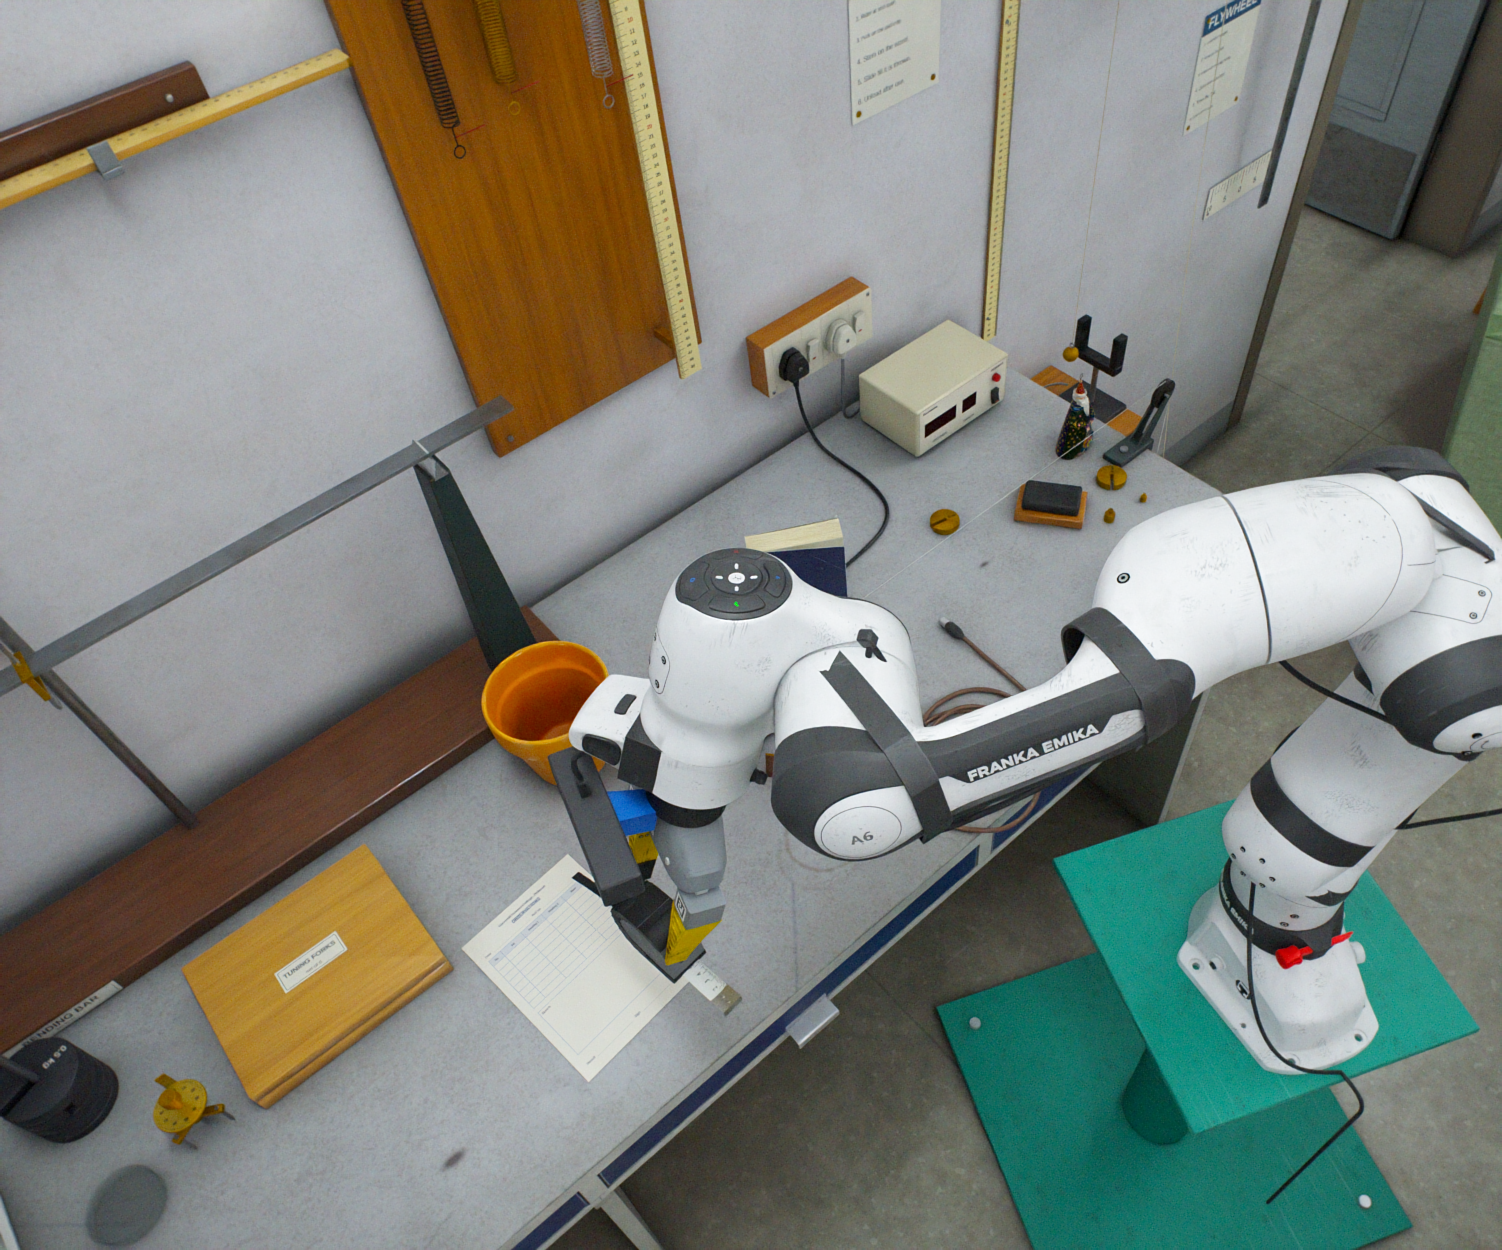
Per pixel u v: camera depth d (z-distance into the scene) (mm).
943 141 1530
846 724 677
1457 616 701
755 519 1572
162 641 1189
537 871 1261
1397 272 3099
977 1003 1935
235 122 952
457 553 1220
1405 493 675
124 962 1199
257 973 1172
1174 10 1694
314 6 941
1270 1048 1115
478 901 1243
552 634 1434
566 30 1079
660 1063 1120
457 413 1268
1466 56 2915
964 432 1648
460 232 1127
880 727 669
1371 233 3217
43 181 847
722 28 1207
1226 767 2196
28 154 859
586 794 813
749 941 1191
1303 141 2185
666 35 1169
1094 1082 1842
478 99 1061
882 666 718
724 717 724
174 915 1229
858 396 1730
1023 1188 1753
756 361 1511
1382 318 2984
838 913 1203
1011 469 1594
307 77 923
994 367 1608
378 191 1065
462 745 1343
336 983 1159
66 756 1192
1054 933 2016
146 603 1031
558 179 1164
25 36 829
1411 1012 1243
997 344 1897
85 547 1077
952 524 1523
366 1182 1072
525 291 1216
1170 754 1940
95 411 1012
